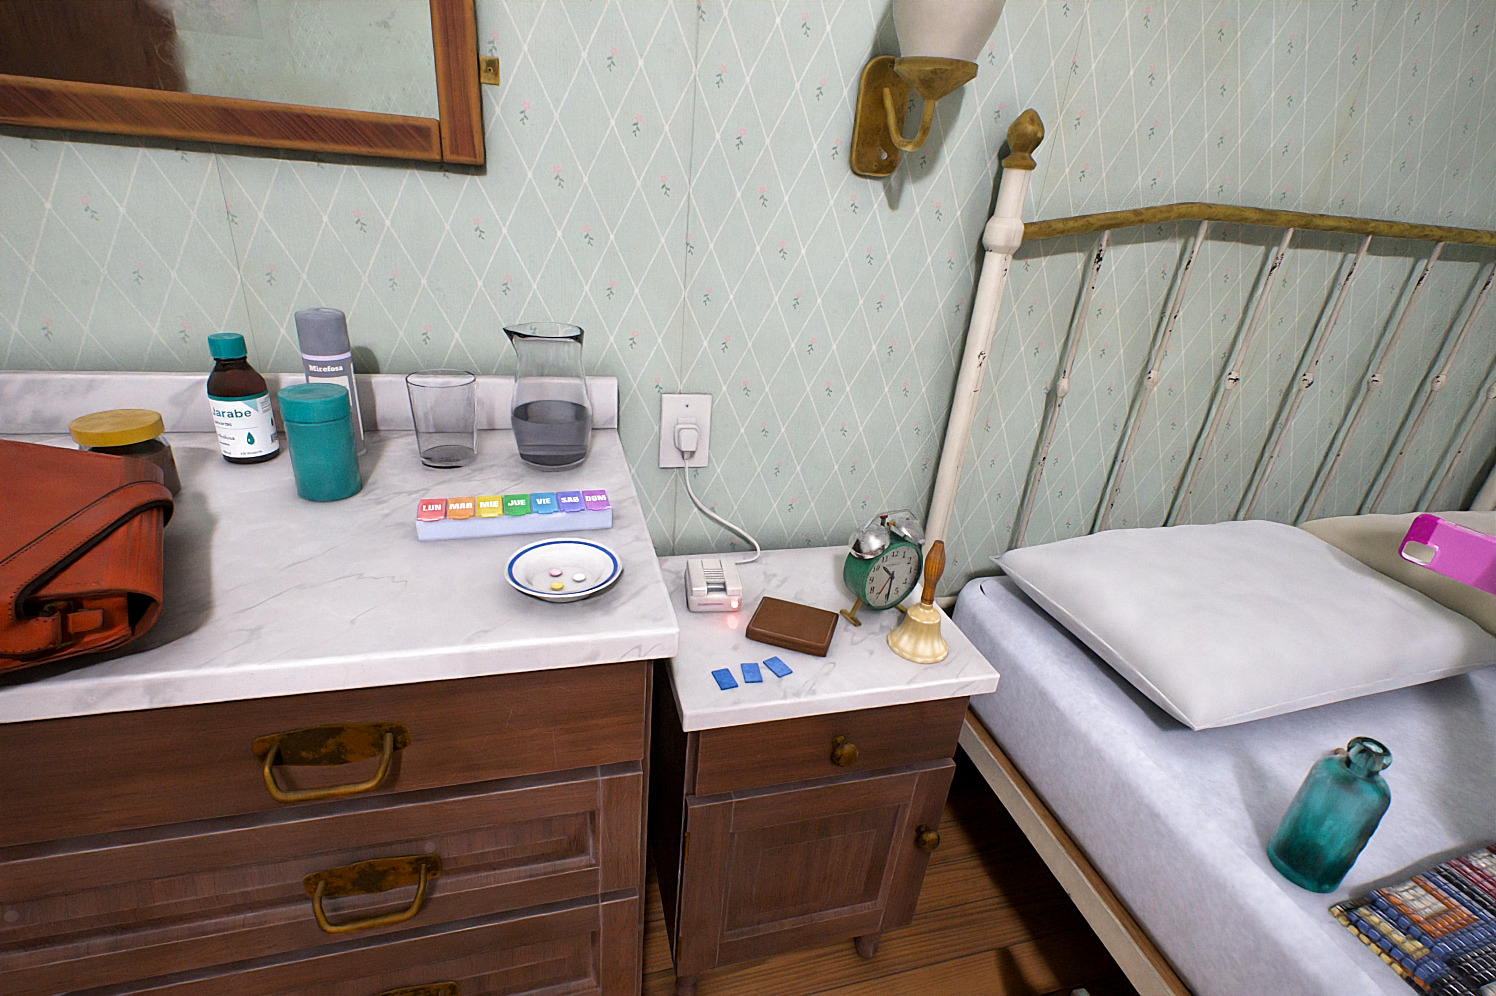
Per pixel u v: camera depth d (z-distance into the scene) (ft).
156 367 2.845
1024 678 3.437
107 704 1.629
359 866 2.082
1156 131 3.541
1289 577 3.465
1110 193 3.620
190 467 2.580
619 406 3.420
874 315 3.566
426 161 2.786
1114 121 3.460
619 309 3.224
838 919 3.648
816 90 3.048
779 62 2.964
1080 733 3.093
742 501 3.828
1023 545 4.511
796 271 3.364
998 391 3.958
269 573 2.030
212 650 1.721
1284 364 4.435
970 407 3.692
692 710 2.727
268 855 1.987
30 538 1.600
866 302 3.525
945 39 2.538
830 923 3.644
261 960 2.178
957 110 3.240
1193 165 3.676
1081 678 3.297
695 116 2.968
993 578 4.070
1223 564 3.501
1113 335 4.000
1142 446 4.416
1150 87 3.435
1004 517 4.368
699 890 3.256
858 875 3.536
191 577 1.979
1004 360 3.881
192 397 2.798
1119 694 3.220
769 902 3.439
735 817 3.108
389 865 2.110
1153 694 2.991
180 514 2.278
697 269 3.239
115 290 2.701
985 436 4.067
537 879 2.306
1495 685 3.551
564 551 2.184
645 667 2.052
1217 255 3.954
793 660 3.056
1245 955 2.383
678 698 2.808
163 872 1.920
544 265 3.062
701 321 3.347
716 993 3.895
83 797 1.765
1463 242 4.151
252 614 1.857
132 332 2.773
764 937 3.545
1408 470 5.203
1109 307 3.913
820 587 3.606
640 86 2.869
